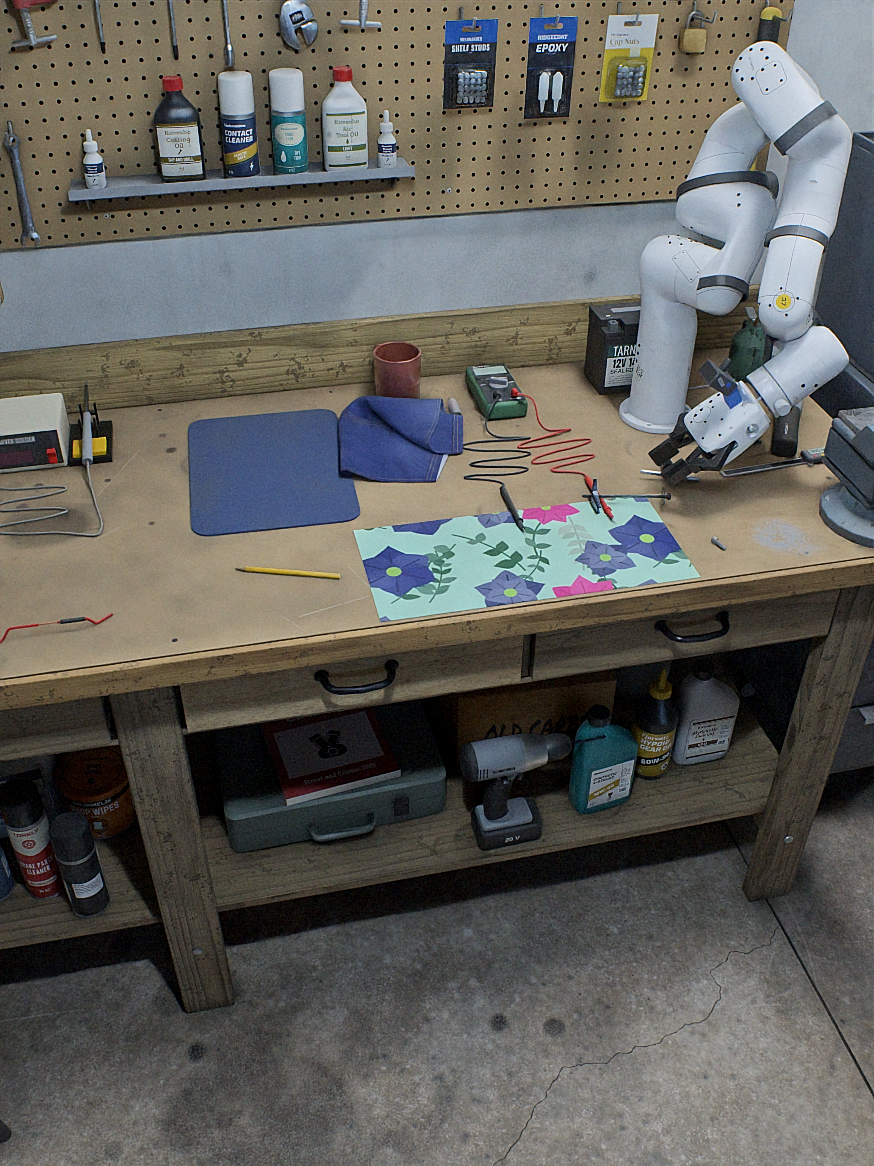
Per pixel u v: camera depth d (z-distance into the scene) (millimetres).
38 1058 1928
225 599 1515
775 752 2193
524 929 2154
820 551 1615
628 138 1847
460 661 1613
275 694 1570
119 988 2042
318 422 1893
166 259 1817
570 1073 1919
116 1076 1905
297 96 1627
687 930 2153
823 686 1850
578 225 1945
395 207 1830
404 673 1602
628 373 1970
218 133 1696
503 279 1975
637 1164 1793
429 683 1625
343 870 1960
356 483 1749
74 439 1828
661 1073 1919
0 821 1975
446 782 2126
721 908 2194
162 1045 1953
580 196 1890
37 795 1789
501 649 1617
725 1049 1955
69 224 1726
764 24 1752
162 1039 1962
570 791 2068
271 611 1495
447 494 1726
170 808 1674
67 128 1642
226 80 1592
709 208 1685
